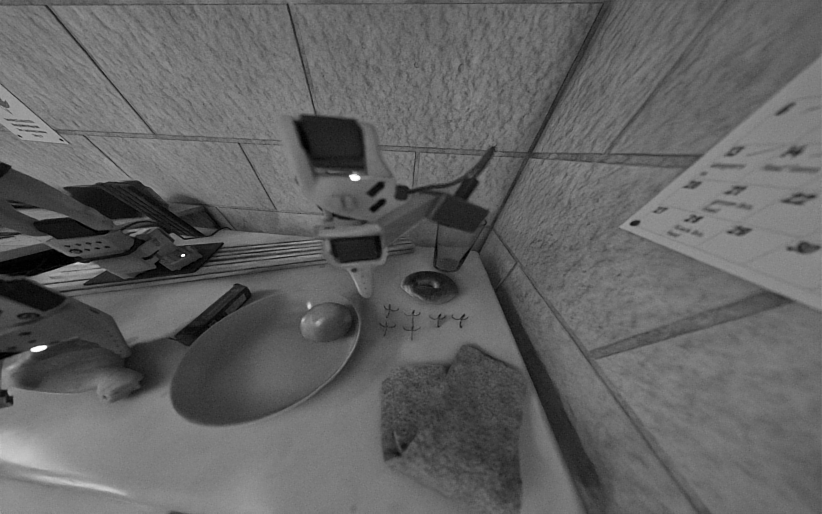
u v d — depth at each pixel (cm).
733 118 12.5
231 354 22.1
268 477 14.4
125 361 21.3
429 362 22.8
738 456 10.4
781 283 9.9
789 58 10.8
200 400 17.0
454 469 13.2
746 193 11.4
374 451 15.9
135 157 49.9
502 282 42.6
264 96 36.6
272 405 17.5
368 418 17.8
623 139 19.8
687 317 13.3
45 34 33.4
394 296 32.7
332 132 9.9
